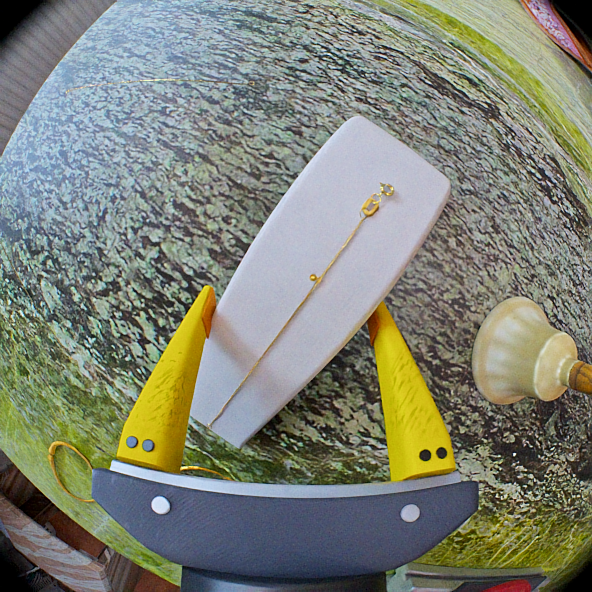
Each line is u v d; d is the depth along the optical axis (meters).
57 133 0.185
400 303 0.189
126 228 0.189
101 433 0.199
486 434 0.194
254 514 0.069
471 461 0.195
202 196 0.187
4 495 0.509
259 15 0.177
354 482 0.197
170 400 0.098
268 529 0.066
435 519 0.067
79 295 0.193
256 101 0.183
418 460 0.086
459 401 0.192
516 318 0.172
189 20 0.177
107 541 0.209
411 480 0.086
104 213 0.189
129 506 0.065
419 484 0.085
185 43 0.179
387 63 0.178
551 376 0.132
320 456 0.196
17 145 0.186
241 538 0.064
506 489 0.197
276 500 0.073
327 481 0.197
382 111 0.182
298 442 0.196
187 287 0.191
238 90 0.182
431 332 0.190
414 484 0.085
